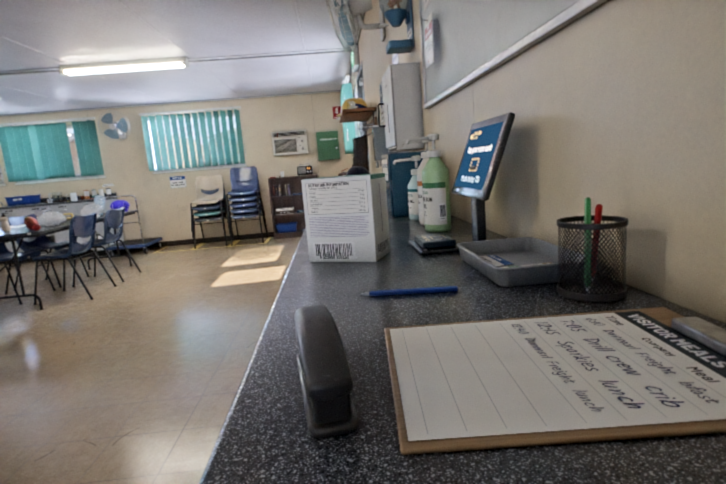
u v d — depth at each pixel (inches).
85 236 180.19
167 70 202.71
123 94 248.86
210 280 190.79
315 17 147.95
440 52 56.91
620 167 24.38
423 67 66.35
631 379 14.15
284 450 12.27
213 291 172.03
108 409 87.87
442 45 55.69
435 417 12.94
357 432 12.83
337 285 28.94
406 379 15.33
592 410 12.61
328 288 28.39
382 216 36.31
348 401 12.88
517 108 36.75
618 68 23.82
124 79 213.37
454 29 50.22
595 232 21.37
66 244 208.45
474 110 47.37
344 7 104.10
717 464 10.44
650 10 21.17
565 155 29.94
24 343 130.23
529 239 33.63
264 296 159.30
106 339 127.99
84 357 115.77
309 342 14.28
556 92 30.37
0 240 160.29
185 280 194.62
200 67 202.11
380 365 16.97
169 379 98.95
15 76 191.83
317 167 299.10
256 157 295.53
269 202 300.79
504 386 14.35
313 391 12.50
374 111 140.63
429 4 60.25
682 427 11.63
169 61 181.69
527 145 35.52
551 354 16.33
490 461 11.17
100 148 288.40
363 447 12.13
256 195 277.56
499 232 43.29
